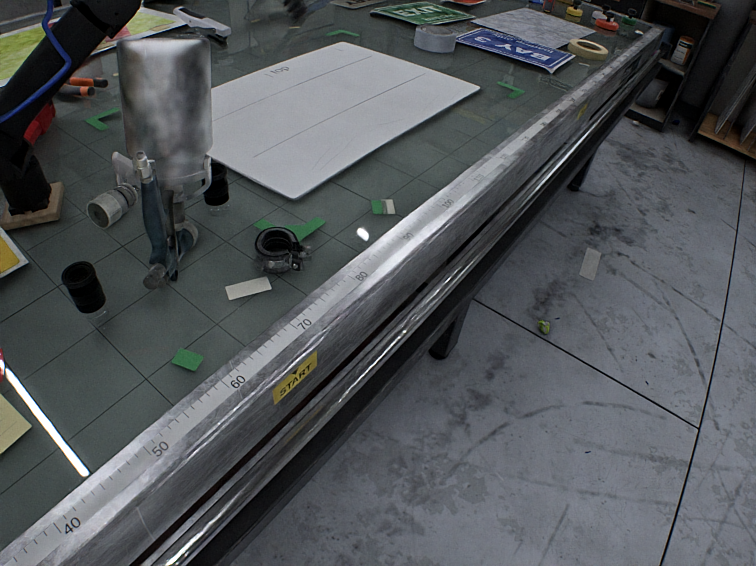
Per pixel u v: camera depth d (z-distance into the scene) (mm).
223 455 472
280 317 546
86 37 481
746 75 3099
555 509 1282
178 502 439
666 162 2882
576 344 1728
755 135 3221
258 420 501
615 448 1433
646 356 1714
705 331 1836
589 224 2273
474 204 751
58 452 401
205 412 441
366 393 663
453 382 1569
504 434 1447
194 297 554
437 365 1611
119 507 367
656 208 2461
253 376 476
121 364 478
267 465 499
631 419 1513
